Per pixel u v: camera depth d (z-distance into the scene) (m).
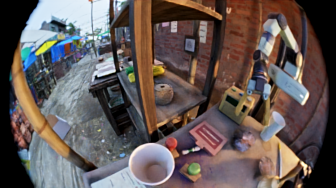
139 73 0.197
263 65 0.224
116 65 0.656
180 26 1.775
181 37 1.894
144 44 0.170
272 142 0.237
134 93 0.469
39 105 1.198
